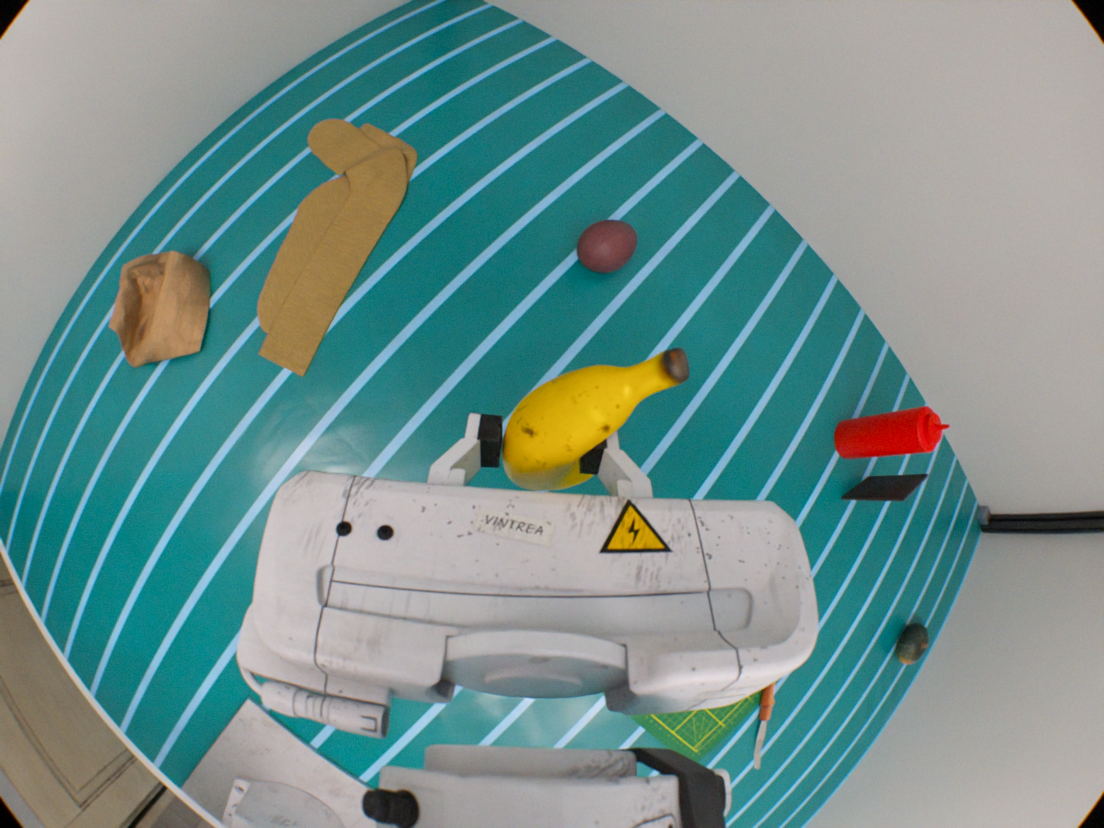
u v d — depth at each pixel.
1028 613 0.422
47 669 0.539
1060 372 0.340
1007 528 0.575
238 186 0.463
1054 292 0.290
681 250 0.563
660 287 0.550
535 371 0.510
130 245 0.422
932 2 0.173
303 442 0.454
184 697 0.377
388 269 0.491
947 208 0.372
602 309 0.532
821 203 0.533
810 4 0.293
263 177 0.471
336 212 0.484
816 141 0.458
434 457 0.480
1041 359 0.365
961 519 0.637
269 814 0.317
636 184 0.563
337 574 0.139
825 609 0.551
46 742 0.327
